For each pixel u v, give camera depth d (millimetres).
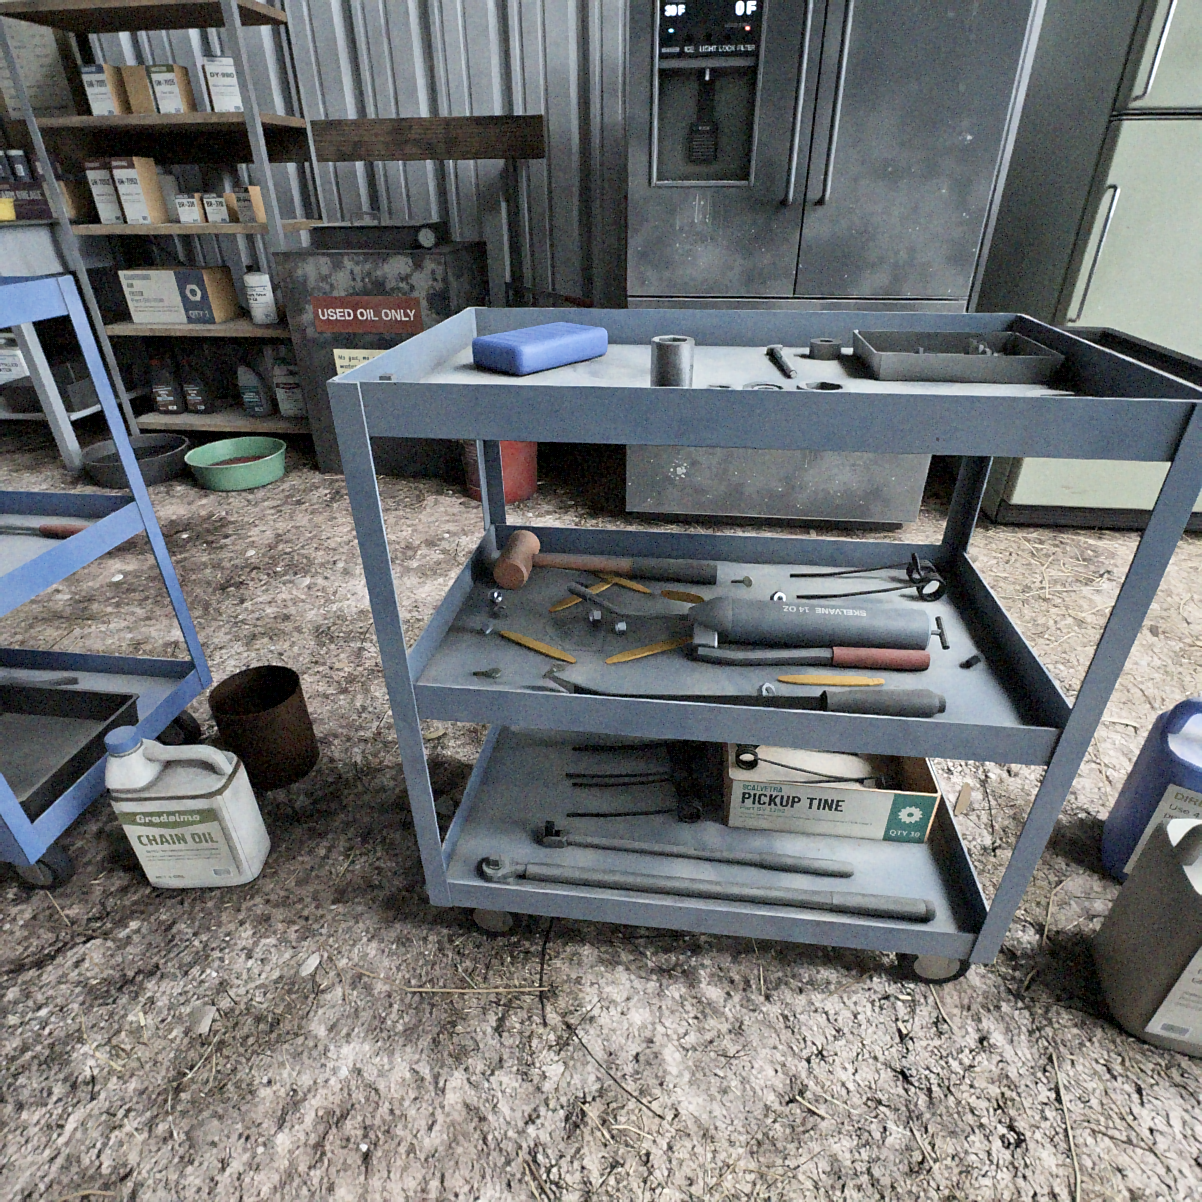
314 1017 980
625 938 1080
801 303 1949
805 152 1775
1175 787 1036
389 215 3054
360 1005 994
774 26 1659
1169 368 747
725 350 956
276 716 1291
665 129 1876
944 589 1019
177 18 2451
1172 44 1645
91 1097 893
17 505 1277
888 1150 838
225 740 1304
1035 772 1375
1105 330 876
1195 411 552
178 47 2834
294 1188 811
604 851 1059
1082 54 1921
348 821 1284
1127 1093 887
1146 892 921
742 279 1938
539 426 627
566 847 1066
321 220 2856
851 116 1727
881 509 2212
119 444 1168
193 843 1104
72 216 2800
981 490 1016
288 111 2928
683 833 1087
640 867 1033
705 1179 816
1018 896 837
